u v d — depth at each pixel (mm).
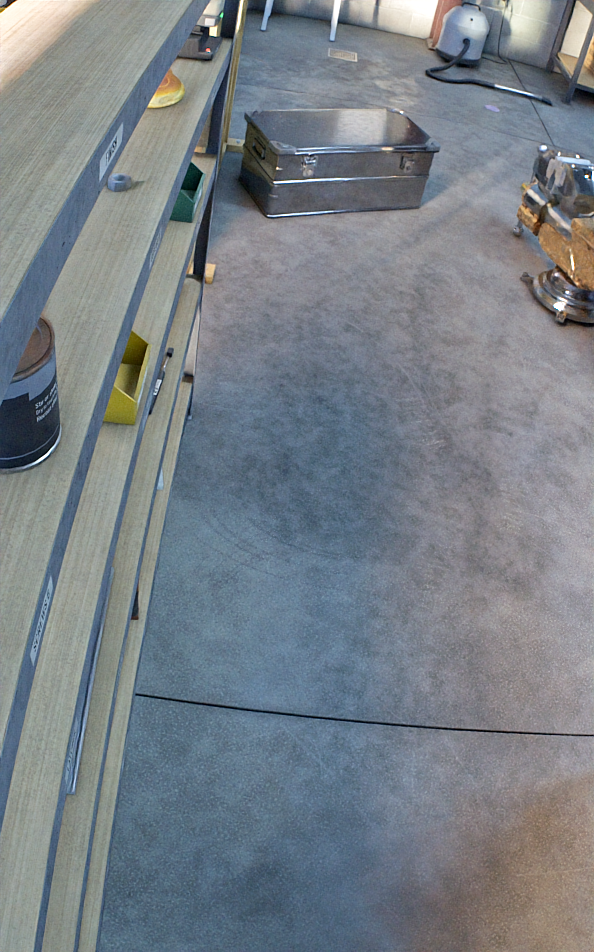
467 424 2740
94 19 850
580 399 2945
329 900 1641
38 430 744
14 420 713
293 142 3213
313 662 2052
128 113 712
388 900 1658
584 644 2214
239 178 3598
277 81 4543
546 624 2242
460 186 3944
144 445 1748
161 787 1762
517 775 1915
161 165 1201
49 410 745
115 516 1144
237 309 2950
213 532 2273
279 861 1688
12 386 682
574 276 3182
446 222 3653
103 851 1508
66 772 905
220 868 1655
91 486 1172
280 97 4369
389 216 3595
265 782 1815
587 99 5472
